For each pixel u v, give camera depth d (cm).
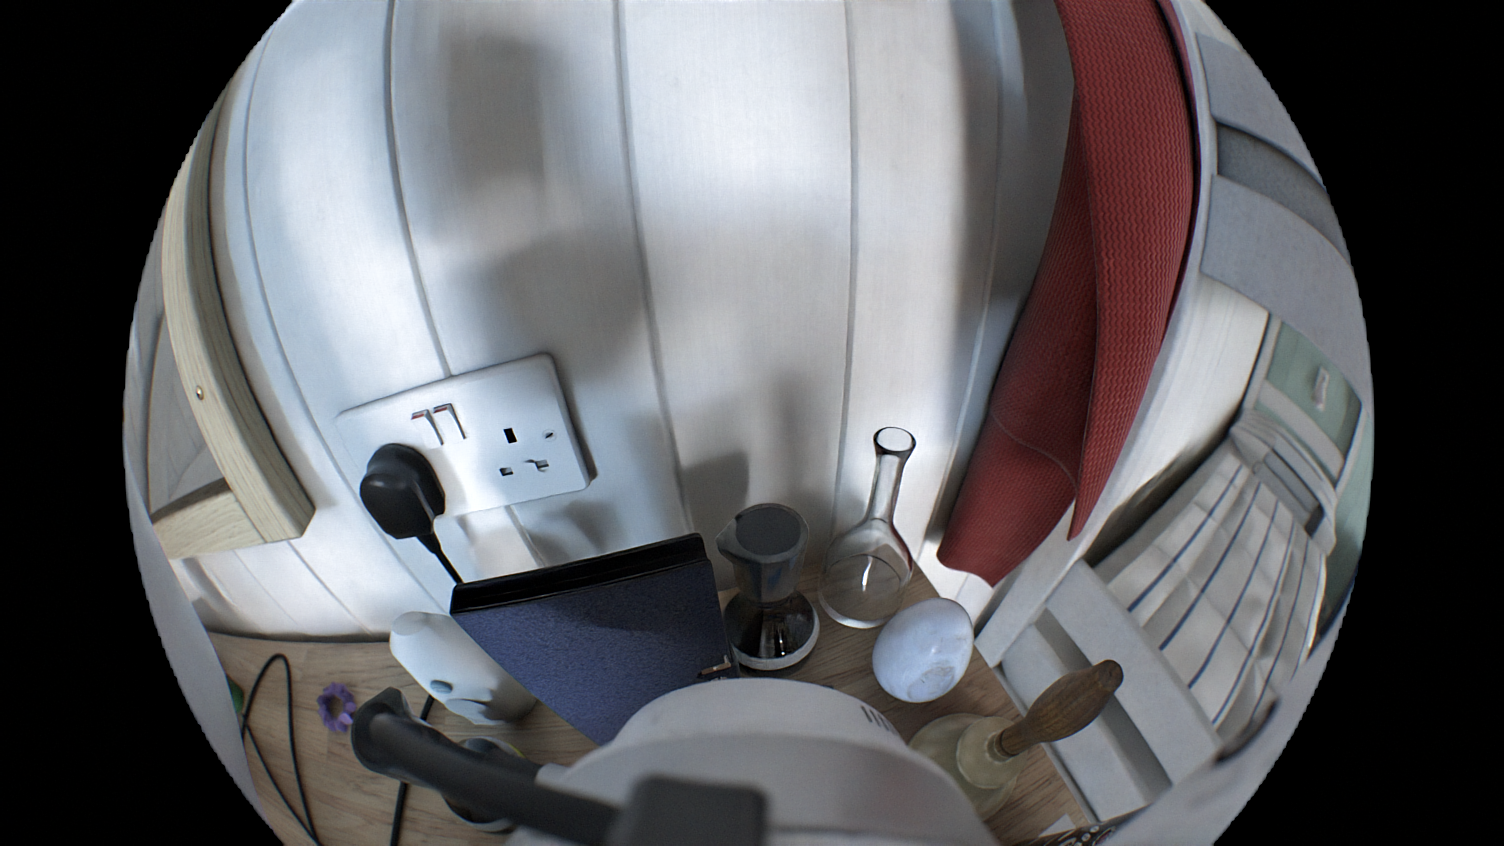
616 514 26.5
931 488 35.4
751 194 18.4
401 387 17.6
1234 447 84.5
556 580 13.5
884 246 21.8
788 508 21.5
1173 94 7.6
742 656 23.3
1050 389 23.3
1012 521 30.4
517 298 17.8
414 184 12.9
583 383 21.2
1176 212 10.9
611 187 16.4
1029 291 26.8
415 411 17.7
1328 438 45.1
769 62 14.8
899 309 24.4
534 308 18.3
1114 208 12.7
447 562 21.6
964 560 35.1
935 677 19.1
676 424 24.2
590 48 12.4
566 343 19.8
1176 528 53.1
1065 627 44.3
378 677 22.2
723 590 34.1
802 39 14.3
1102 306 15.2
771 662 22.9
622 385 22.0
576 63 12.6
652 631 14.8
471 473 20.7
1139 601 42.8
